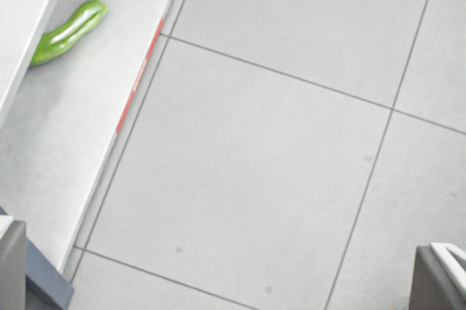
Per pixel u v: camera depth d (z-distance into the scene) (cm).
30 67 125.3
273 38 140.3
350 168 135.4
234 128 136.9
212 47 139.9
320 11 141.4
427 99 138.0
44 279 112.6
